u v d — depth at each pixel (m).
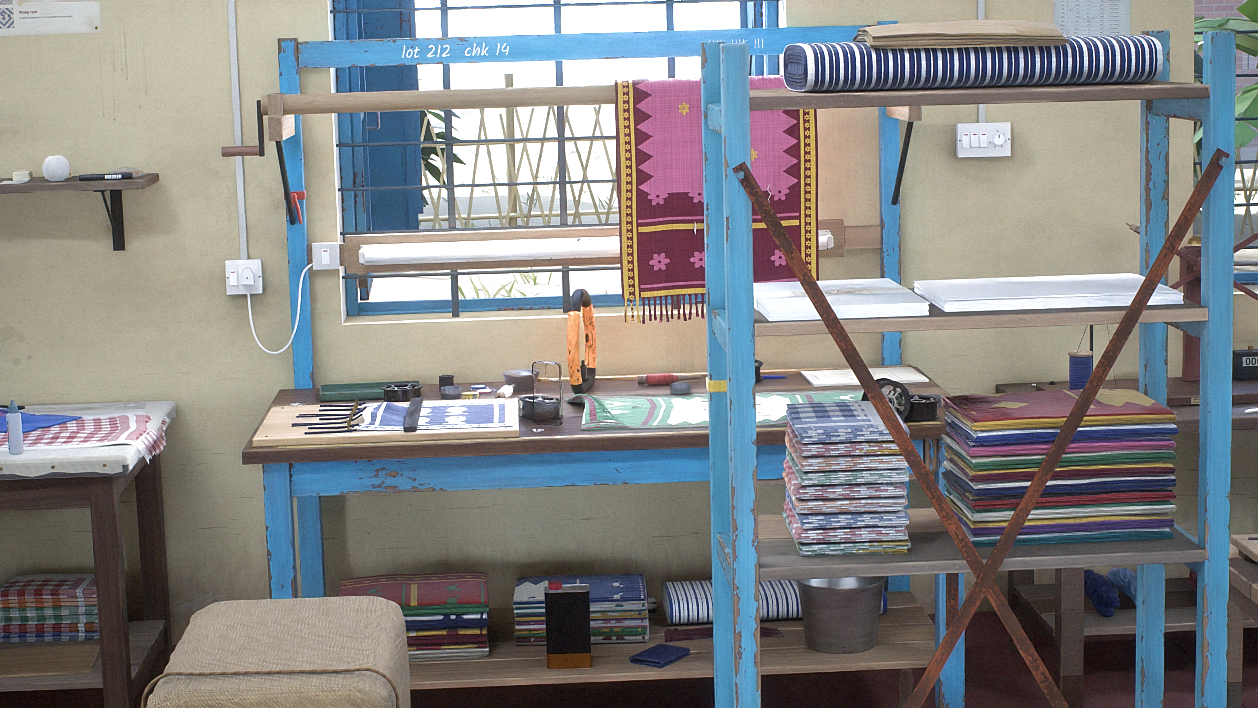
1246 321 5.965
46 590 5.580
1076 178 5.882
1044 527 3.453
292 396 5.682
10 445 5.088
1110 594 5.580
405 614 5.330
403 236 5.769
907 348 5.926
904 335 5.920
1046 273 5.916
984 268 5.905
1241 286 5.643
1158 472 3.453
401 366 5.860
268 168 5.763
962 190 5.870
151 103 5.722
